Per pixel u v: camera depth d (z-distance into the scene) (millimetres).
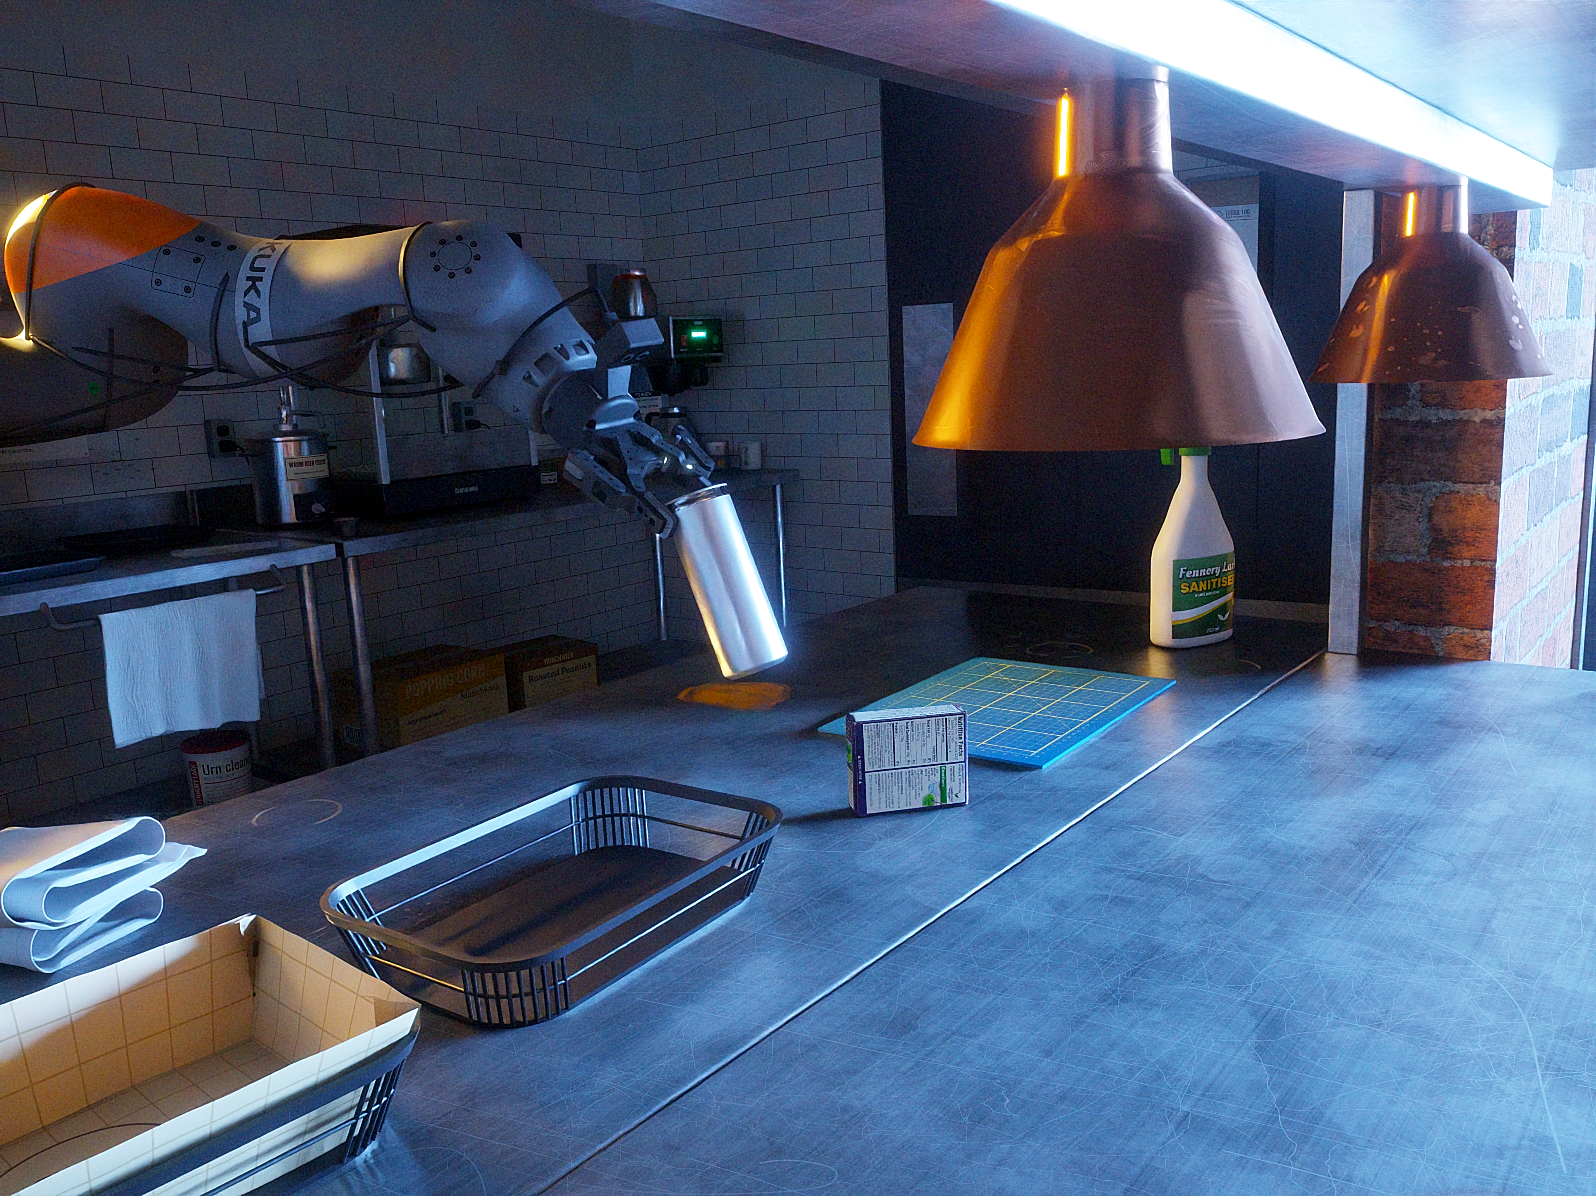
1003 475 2249
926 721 923
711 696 1274
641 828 925
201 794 3064
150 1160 479
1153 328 468
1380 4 535
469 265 1078
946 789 934
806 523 4369
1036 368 479
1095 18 423
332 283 1108
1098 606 1621
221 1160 506
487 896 819
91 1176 461
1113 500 2149
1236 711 1151
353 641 3067
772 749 1096
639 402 4317
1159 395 462
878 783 923
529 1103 587
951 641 1466
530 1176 534
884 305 4016
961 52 436
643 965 716
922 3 371
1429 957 683
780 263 4243
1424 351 898
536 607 4364
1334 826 870
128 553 2927
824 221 4102
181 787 3286
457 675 3544
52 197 1141
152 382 1234
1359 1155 522
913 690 1252
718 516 1041
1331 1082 574
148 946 767
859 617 1621
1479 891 760
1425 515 1297
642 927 755
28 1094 576
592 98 4368
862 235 4022
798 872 834
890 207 2271
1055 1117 558
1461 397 1258
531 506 3516
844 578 4308
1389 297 922
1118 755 1039
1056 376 474
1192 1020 632
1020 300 491
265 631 3594
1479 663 1268
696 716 1208
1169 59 472
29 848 778
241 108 3413
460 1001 676
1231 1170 517
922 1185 517
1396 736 1054
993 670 1315
